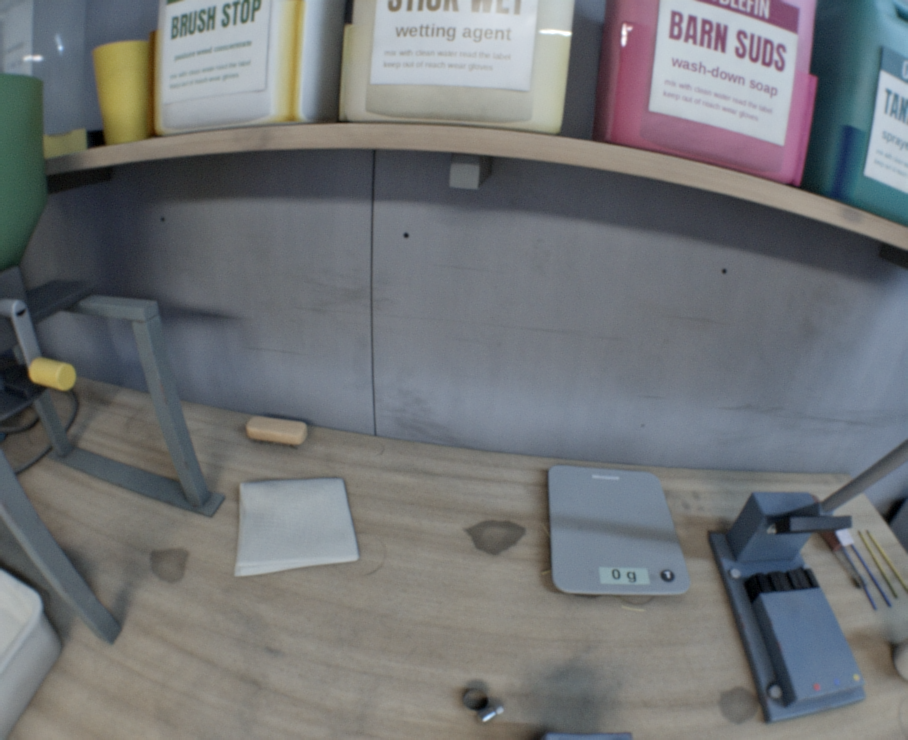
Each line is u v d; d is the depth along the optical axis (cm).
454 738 29.9
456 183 35.2
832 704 27.9
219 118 34.5
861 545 48.9
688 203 49.1
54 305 34.0
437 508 56.4
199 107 34.1
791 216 47.6
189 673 30.7
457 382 63.5
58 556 25.6
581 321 57.6
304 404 68.1
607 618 42.4
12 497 21.6
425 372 63.2
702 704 32.0
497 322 58.8
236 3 29.1
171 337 65.2
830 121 31.0
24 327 26.5
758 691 31.9
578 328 58.0
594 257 53.6
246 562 43.6
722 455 65.3
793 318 53.8
